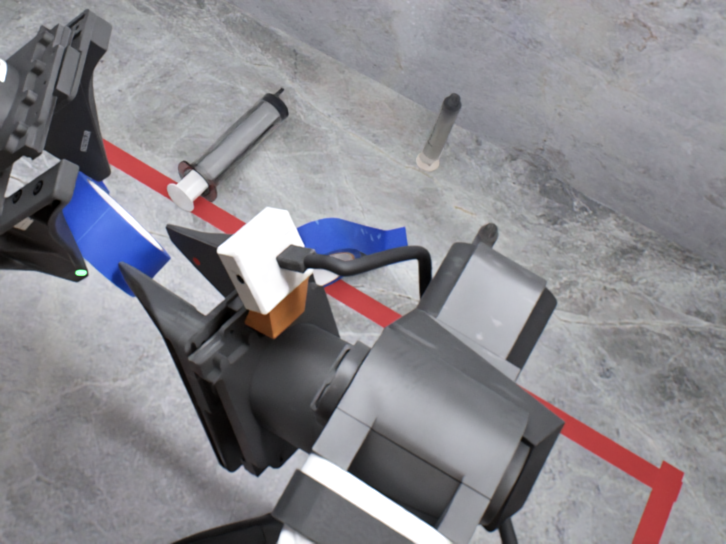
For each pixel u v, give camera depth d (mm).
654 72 965
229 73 1156
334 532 433
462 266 557
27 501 896
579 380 1003
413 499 455
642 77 976
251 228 551
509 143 1125
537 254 1072
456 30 1057
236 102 1136
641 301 1054
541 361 1009
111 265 655
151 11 1192
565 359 1013
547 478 949
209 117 1123
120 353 974
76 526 889
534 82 1049
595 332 1031
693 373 1018
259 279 544
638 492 950
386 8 1087
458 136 1140
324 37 1165
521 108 1082
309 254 537
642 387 1005
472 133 1144
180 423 944
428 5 1054
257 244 543
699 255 1089
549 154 1105
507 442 452
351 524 434
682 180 1034
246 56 1171
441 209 1089
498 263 537
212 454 932
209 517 903
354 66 1172
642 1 921
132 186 1069
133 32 1174
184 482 917
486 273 535
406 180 1104
